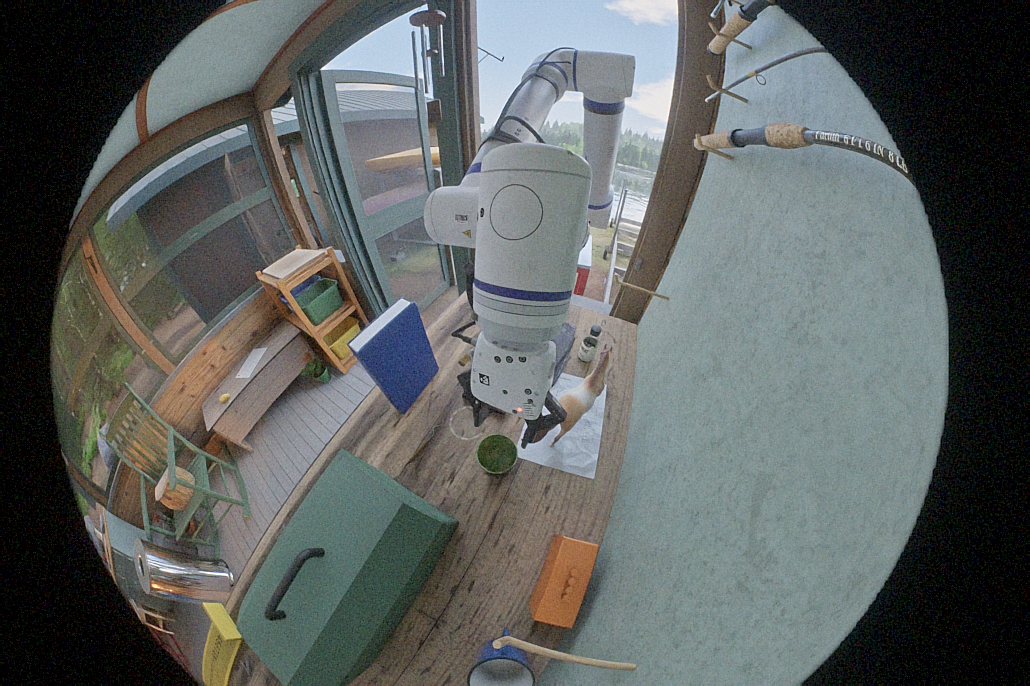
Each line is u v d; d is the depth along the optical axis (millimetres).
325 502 206
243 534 715
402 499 235
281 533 192
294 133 1398
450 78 384
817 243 67
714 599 68
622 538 250
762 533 68
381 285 1554
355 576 154
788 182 84
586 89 327
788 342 104
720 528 109
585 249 1013
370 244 1322
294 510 311
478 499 366
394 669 139
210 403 901
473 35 282
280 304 1385
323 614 114
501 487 381
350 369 1687
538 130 310
